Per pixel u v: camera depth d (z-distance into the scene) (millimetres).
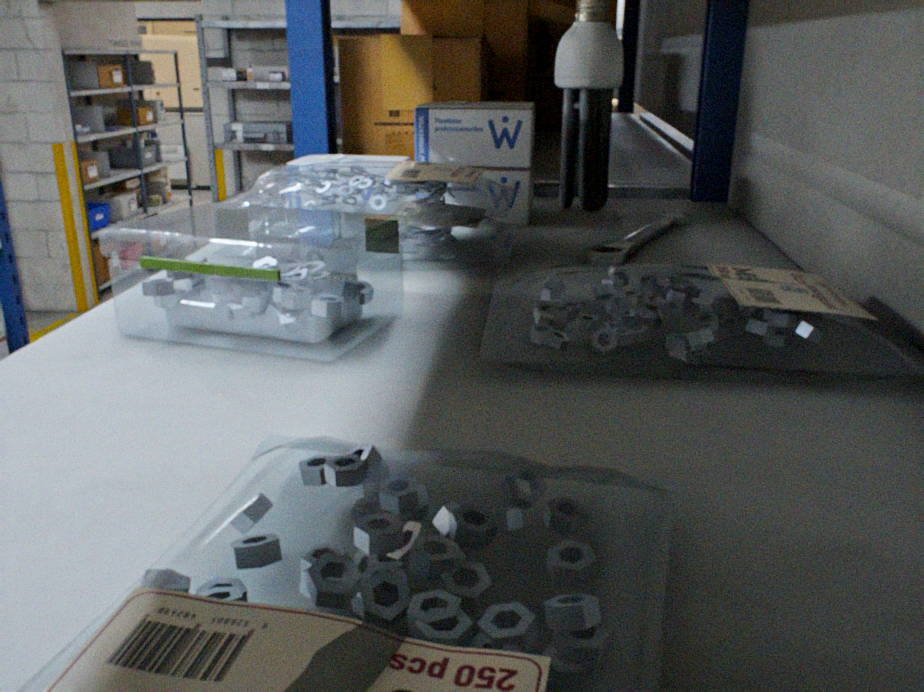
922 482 260
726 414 309
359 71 788
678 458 276
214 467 269
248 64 5412
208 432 294
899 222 373
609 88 660
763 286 369
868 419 305
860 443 286
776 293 362
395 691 135
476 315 424
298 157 775
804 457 276
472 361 361
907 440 289
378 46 780
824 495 253
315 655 139
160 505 246
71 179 5895
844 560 220
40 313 6107
